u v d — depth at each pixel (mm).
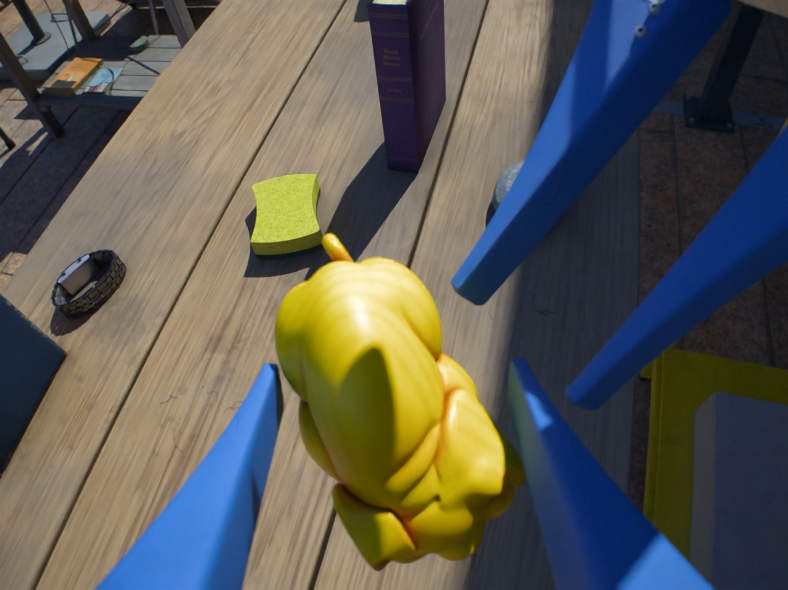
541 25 739
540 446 107
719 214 101
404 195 586
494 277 140
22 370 467
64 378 506
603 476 96
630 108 128
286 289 535
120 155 677
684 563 78
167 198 623
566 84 129
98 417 480
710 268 100
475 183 586
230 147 660
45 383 496
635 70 121
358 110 672
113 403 486
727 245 99
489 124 635
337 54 744
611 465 413
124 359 511
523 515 401
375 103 676
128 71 1864
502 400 452
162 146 676
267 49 771
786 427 899
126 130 704
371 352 113
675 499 954
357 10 805
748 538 812
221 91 726
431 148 622
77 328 536
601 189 564
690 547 902
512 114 641
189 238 585
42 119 1905
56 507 437
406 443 113
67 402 491
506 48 715
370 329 115
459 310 503
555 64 687
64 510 436
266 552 405
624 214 544
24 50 2292
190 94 731
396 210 576
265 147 652
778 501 835
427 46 532
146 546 84
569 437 106
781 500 836
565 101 128
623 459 414
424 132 590
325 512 417
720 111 1639
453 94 671
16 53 2288
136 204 624
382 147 631
